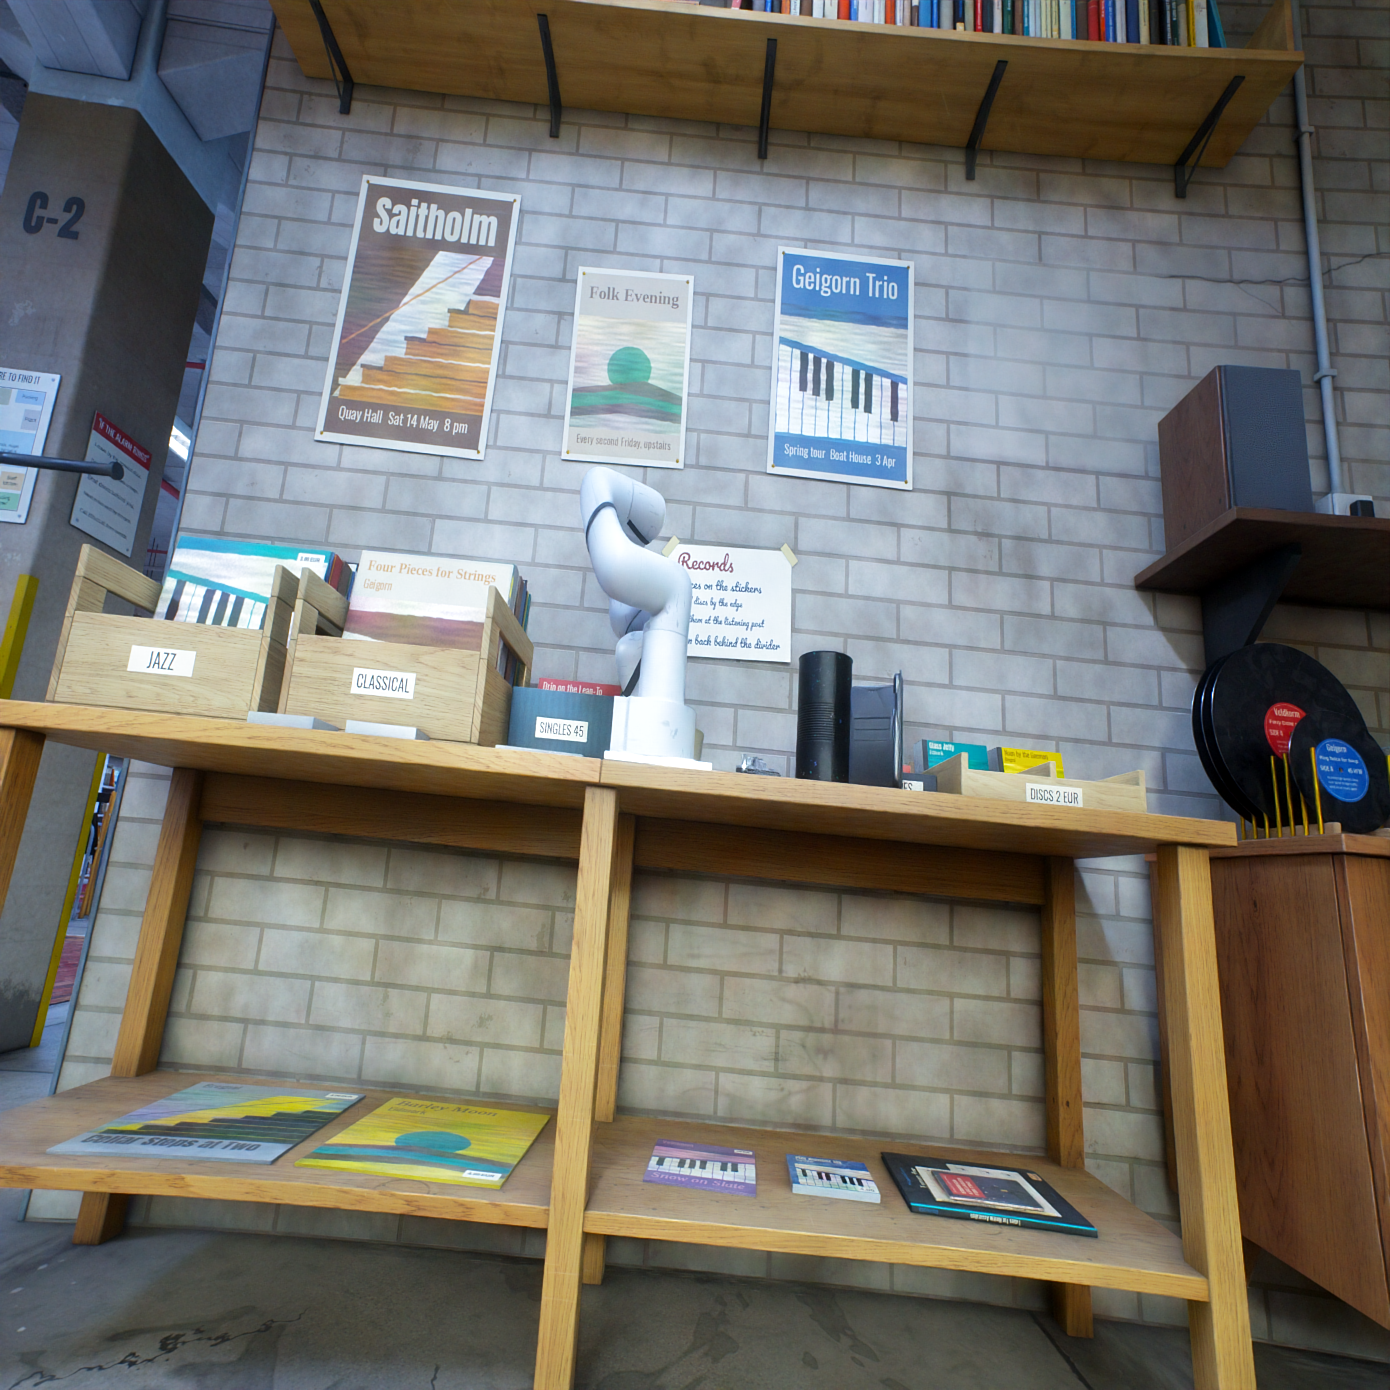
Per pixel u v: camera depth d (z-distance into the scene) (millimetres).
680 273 1694
